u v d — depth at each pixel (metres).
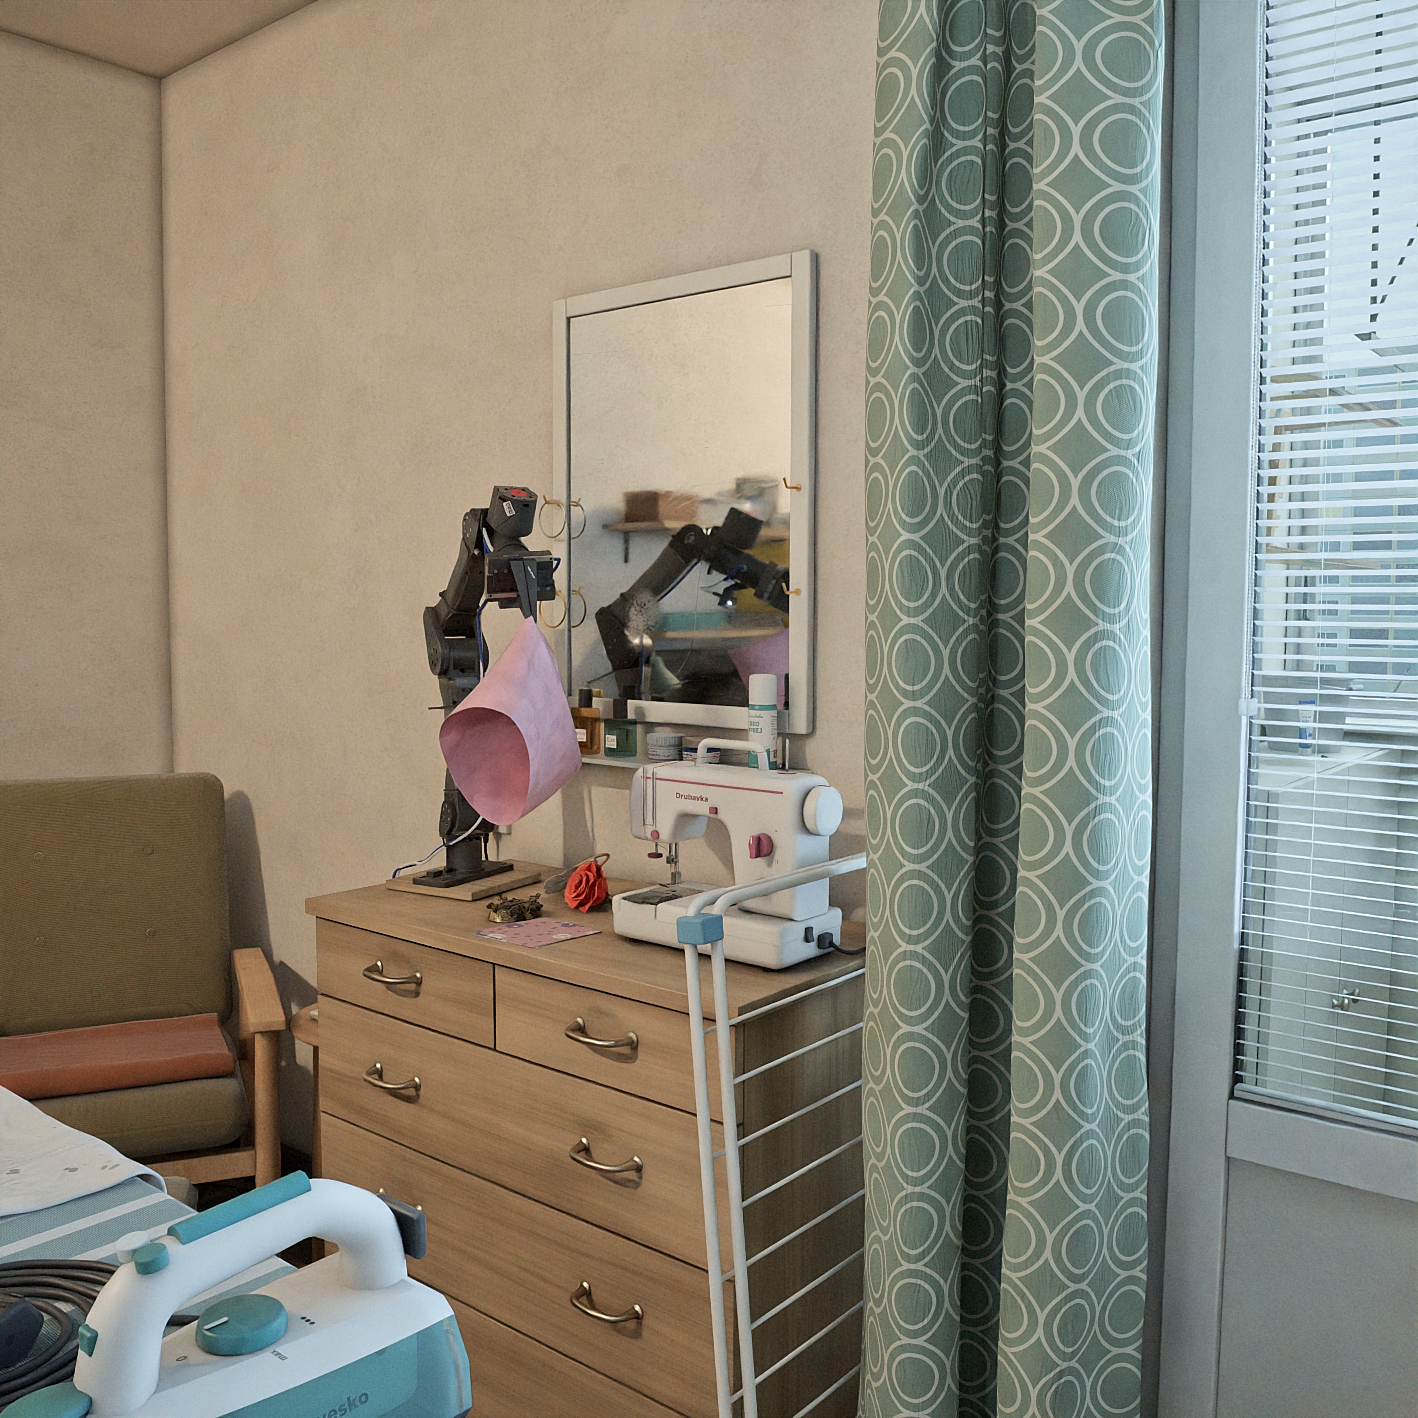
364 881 2.822
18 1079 2.294
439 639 2.201
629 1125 1.720
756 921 1.730
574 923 1.987
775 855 1.736
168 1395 0.593
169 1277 0.598
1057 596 1.365
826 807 1.718
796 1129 1.710
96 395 3.103
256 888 3.093
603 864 2.239
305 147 2.817
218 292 3.061
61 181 3.009
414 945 1.984
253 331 2.977
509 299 2.440
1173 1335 1.824
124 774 3.206
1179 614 1.789
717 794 1.792
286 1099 3.066
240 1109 2.409
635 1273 1.729
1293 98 1.658
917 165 1.415
